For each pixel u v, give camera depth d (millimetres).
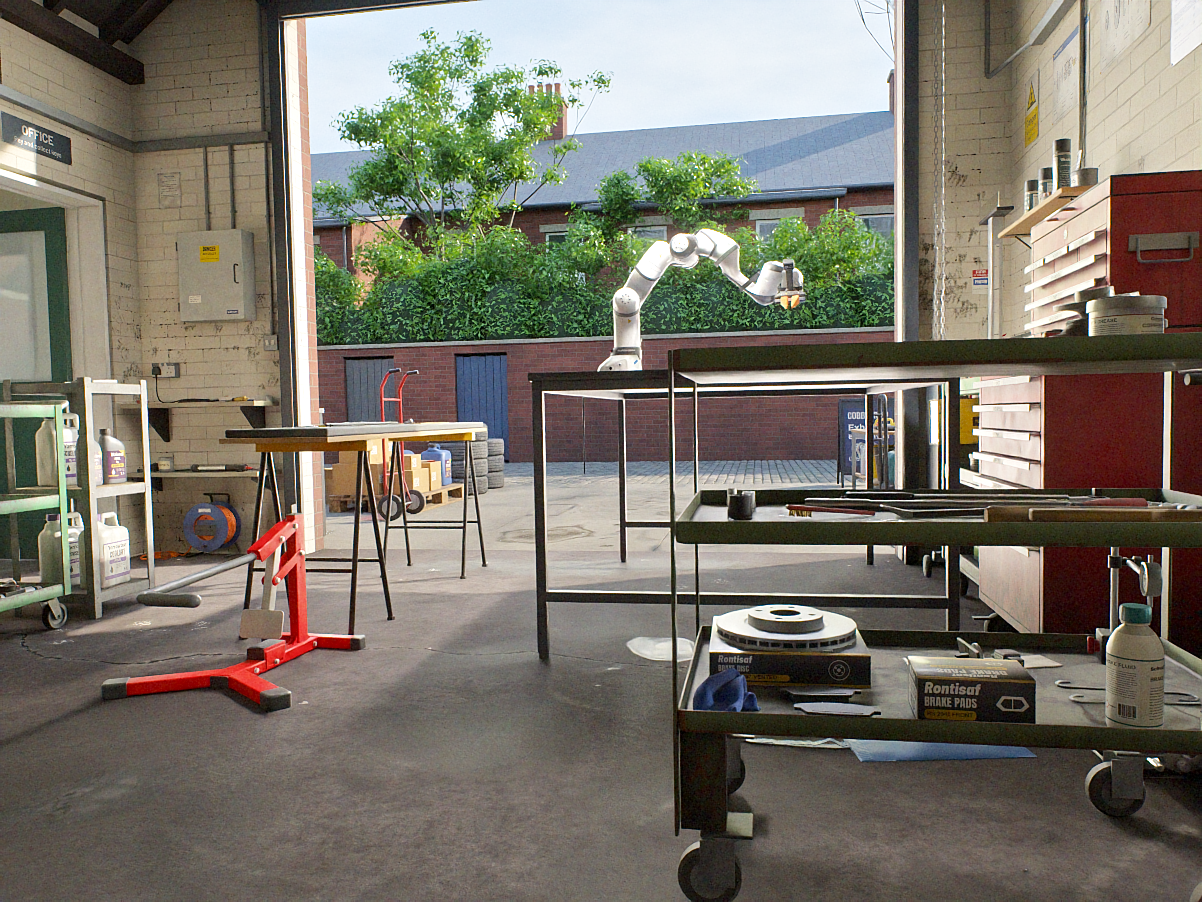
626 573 4338
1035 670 1608
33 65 4493
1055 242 2648
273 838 1656
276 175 4961
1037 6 3949
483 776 1923
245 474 4903
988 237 4001
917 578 4073
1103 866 1500
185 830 1695
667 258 3806
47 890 1486
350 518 6961
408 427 3668
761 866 1521
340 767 1987
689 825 1373
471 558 4885
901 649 1765
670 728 2195
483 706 2387
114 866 1562
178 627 3372
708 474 11168
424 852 1592
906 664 1614
